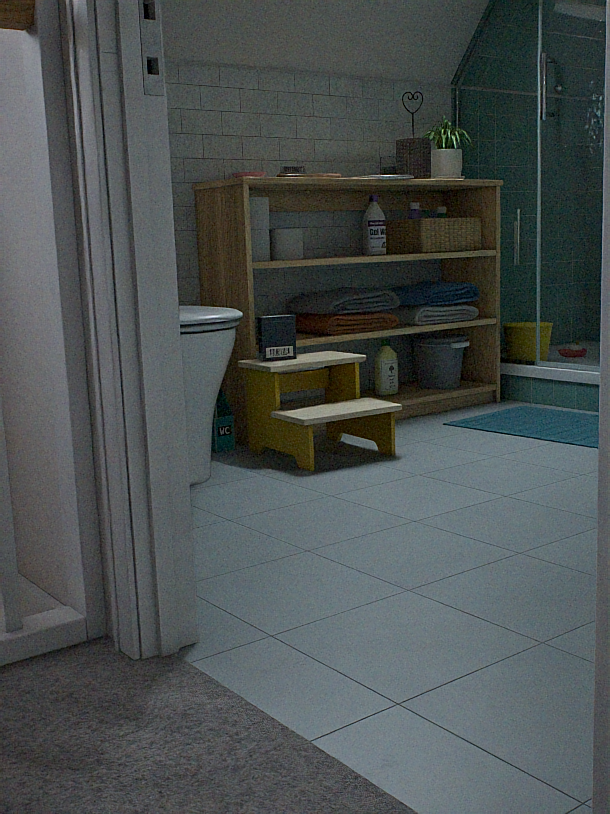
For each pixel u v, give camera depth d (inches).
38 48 53.80
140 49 51.67
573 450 107.48
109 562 57.36
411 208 132.68
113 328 53.39
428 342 135.37
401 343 142.88
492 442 113.29
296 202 127.43
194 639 58.93
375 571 70.57
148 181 52.88
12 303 66.60
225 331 93.97
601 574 28.22
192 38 114.63
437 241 130.51
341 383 115.02
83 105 52.17
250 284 111.86
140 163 52.46
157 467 55.38
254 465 106.14
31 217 61.64
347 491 93.54
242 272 112.21
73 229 56.10
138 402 54.66
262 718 49.27
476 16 135.76
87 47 50.83
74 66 52.13
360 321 124.37
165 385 55.59
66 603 65.96
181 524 57.38
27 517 70.10
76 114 52.68
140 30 51.98
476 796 41.67
